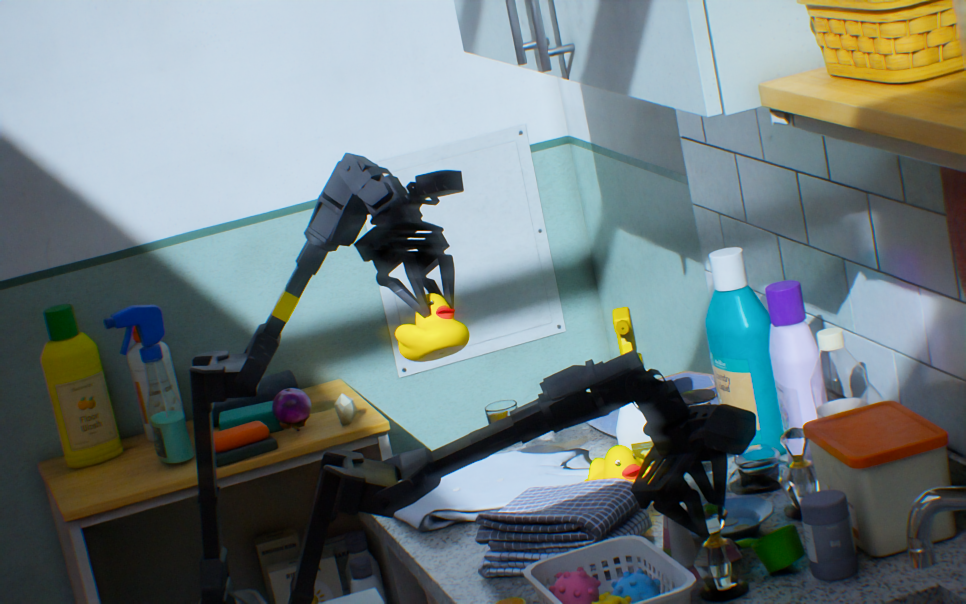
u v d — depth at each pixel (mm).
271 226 3790
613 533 2806
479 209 3890
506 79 3869
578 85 3798
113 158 3693
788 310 2910
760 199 3143
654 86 2556
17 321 3692
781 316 2914
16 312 3689
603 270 3926
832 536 2603
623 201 3732
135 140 3699
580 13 2730
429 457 2541
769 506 2825
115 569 3803
